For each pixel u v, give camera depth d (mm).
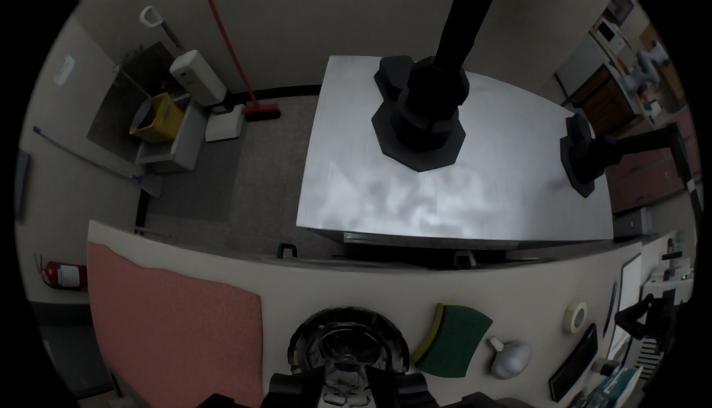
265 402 68
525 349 163
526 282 223
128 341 191
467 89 277
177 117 1073
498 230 391
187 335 208
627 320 78
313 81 1238
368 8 708
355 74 484
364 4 686
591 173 350
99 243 242
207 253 246
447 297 225
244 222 1172
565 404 143
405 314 222
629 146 192
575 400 137
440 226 396
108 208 790
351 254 1124
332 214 406
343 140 440
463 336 188
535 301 215
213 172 1253
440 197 409
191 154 1210
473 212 401
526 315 212
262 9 663
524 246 915
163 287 223
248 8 637
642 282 185
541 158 428
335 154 433
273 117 1331
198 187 1232
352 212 406
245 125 1327
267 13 694
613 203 1047
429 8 664
